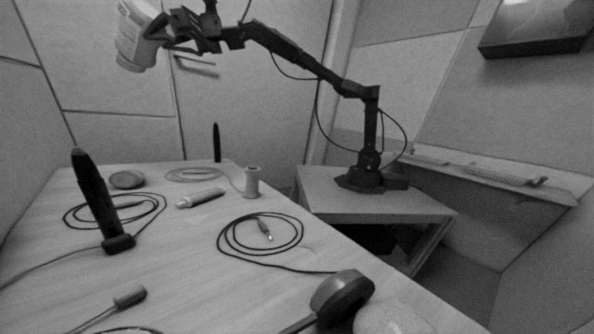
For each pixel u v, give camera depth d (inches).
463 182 38.33
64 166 22.14
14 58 17.57
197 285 9.33
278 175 59.50
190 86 35.42
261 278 10.14
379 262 12.33
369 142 26.44
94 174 9.29
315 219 16.31
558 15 23.88
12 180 12.77
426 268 36.46
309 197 23.76
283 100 48.24
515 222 33.98
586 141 26.95
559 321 15.16
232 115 42.46
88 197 9.53
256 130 47.70
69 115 26.65
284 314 8.52
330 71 19.26
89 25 24.13
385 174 31.58
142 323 7.54
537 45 25.27
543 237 30.60
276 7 37.68
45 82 23.51
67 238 11.14
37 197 14.56
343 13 44.32
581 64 26.00
